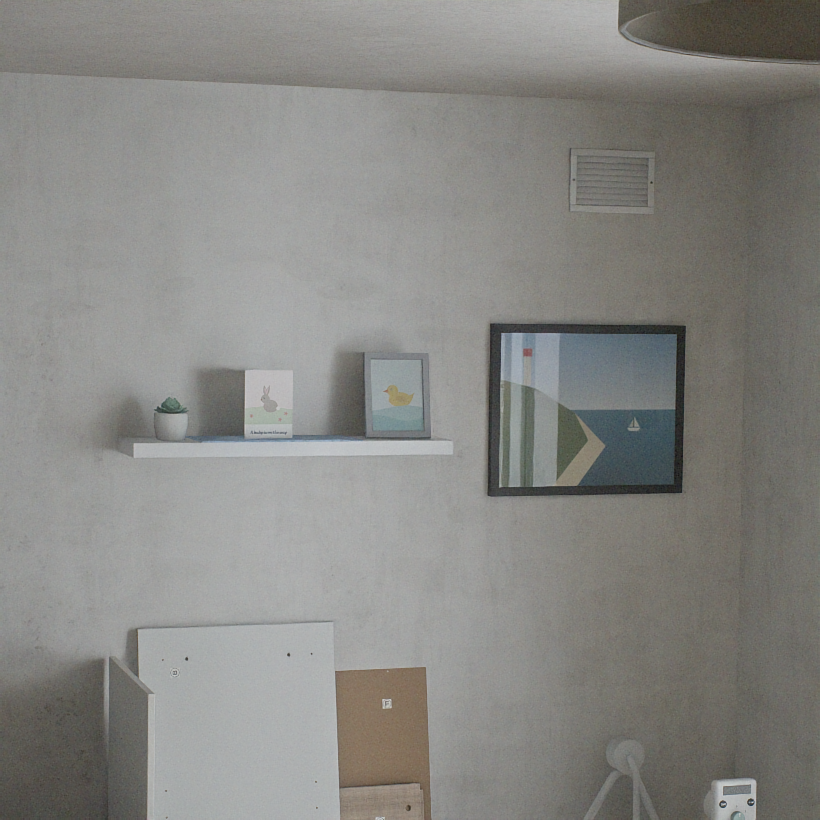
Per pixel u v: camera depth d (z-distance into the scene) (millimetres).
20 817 5001
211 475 5104
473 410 5312
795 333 5279
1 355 4927
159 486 5064
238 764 5078
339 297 5183
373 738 5241
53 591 4996
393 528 5261
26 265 4934
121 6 3759
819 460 5164
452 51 4367
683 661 5540
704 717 5569
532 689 5406
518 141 5311
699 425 5517
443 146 5248
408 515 5272
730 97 5252
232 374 5107
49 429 4972
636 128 5413
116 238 4998
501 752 5388
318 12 3802
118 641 5053
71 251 4966
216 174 5067
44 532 4982
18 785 4995
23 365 4944
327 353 5181
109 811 5024
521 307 5338
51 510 4984
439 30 4031
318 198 5152
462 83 5004
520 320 5339
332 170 5159
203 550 5108
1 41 4301
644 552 5486
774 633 5391
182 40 4243
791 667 5305
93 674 5038
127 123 4991
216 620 5128
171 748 5032
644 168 5418
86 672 5032
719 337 5521
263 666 5128
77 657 5023
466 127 5264
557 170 5349
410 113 5215
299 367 5160
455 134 5256
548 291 5360
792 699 5300
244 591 5146
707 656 5562
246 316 5110
